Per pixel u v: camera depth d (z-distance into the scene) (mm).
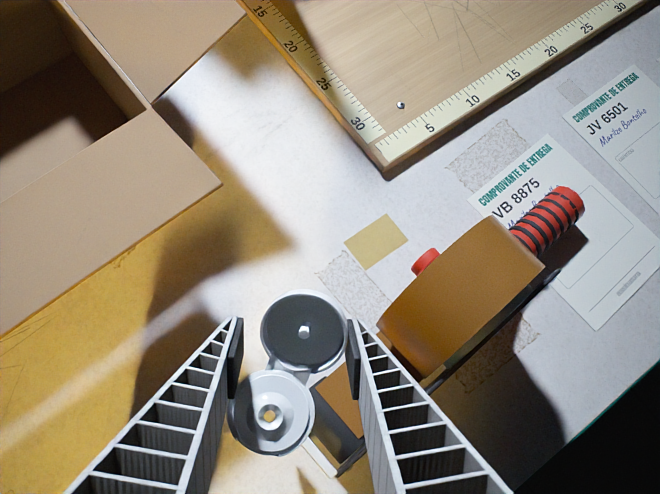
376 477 135
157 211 336
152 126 374
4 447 413
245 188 492
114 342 443
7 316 311
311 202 490
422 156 510
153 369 437
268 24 538
